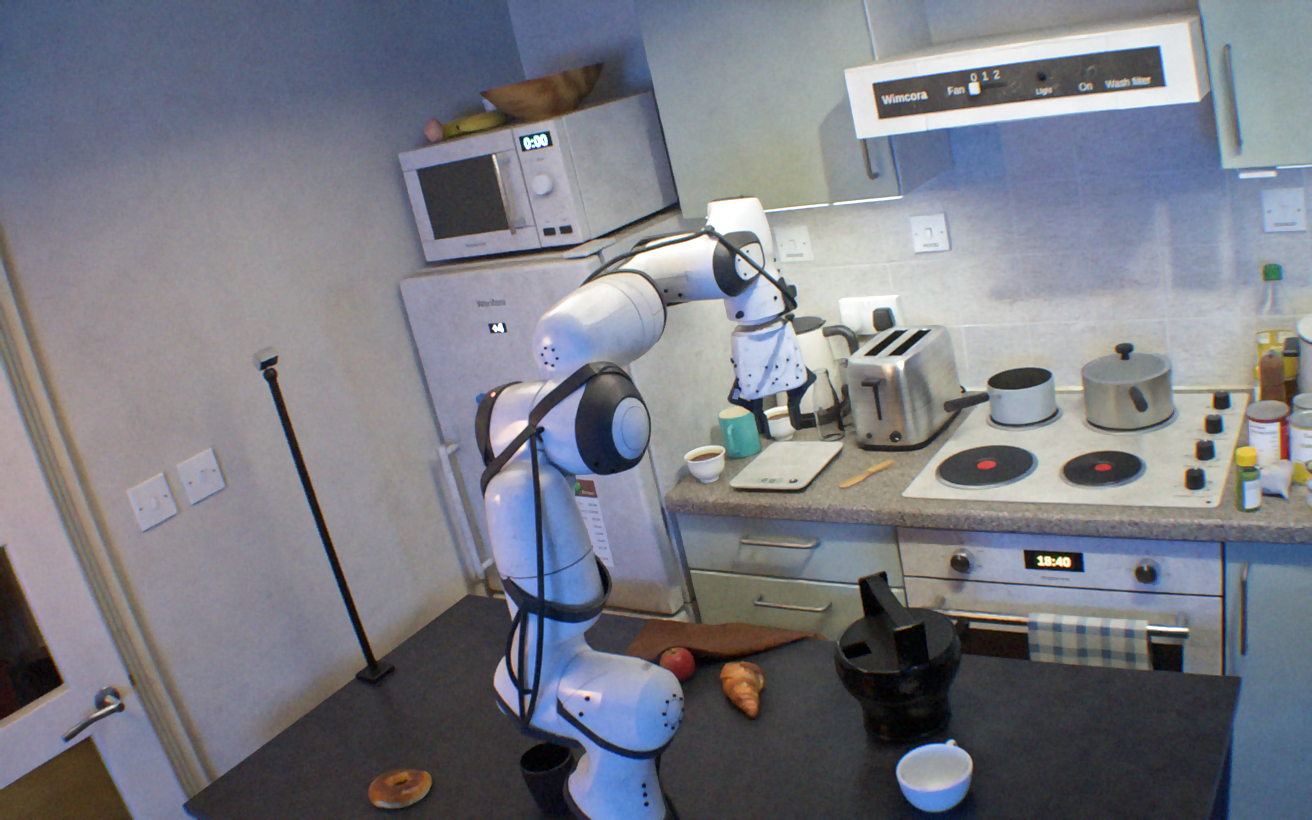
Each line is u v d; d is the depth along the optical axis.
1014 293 2.341
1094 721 1.554
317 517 2.096
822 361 2.476
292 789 1.859
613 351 1.295
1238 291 2.059
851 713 1.738
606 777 1.289
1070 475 1.926
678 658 1.924
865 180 2.101
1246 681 1.750
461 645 2.257
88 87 1.884
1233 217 2.011
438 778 1.813
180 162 2.055
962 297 2.414
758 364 1.646
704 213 2.334
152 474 2.015
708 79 2.204
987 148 2.251
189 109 2.066
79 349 1.891
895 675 1.557
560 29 2.736
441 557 2.626
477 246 2.402
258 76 2.195
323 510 2.348
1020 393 2.169
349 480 2.406
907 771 1.500
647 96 2.409
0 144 1.748
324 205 2.346
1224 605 1.896
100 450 1.926
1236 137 1.651
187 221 2.073
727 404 2.560
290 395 2.280
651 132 2.420
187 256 2.075
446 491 2.641
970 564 1.961
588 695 1.259
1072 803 1.402
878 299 2.503
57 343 1.854
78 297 1.887
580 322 1.271
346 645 2.391
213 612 2.119
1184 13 1.788
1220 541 1.676
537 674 1.201
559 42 2.754
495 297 2.325
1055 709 1.608
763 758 1.680
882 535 2.073
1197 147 2.002
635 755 1.256
